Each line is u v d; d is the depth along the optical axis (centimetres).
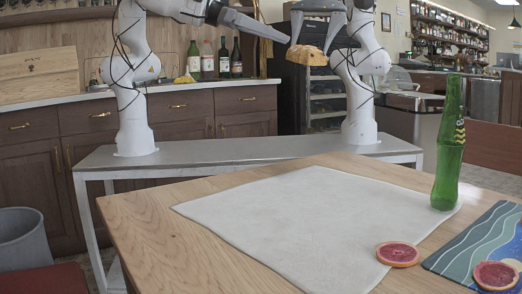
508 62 403.4
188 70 228.0
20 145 149.1
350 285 38.9
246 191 71.9
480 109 452.9
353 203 63.9
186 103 196.6
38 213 103.3
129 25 117.9
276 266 44.1
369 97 137.5
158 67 131.7
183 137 200.2
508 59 402.4
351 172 82.9
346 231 53.1
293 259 45.7
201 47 240.4
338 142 145.8
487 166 104.0
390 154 128.9
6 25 155.8
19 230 108.2
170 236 52.9
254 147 140.2
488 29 830.6
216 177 81.8
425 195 65.4
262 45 209.6
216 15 75.8
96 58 202.1
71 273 81.7
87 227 120.3
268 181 77.8
